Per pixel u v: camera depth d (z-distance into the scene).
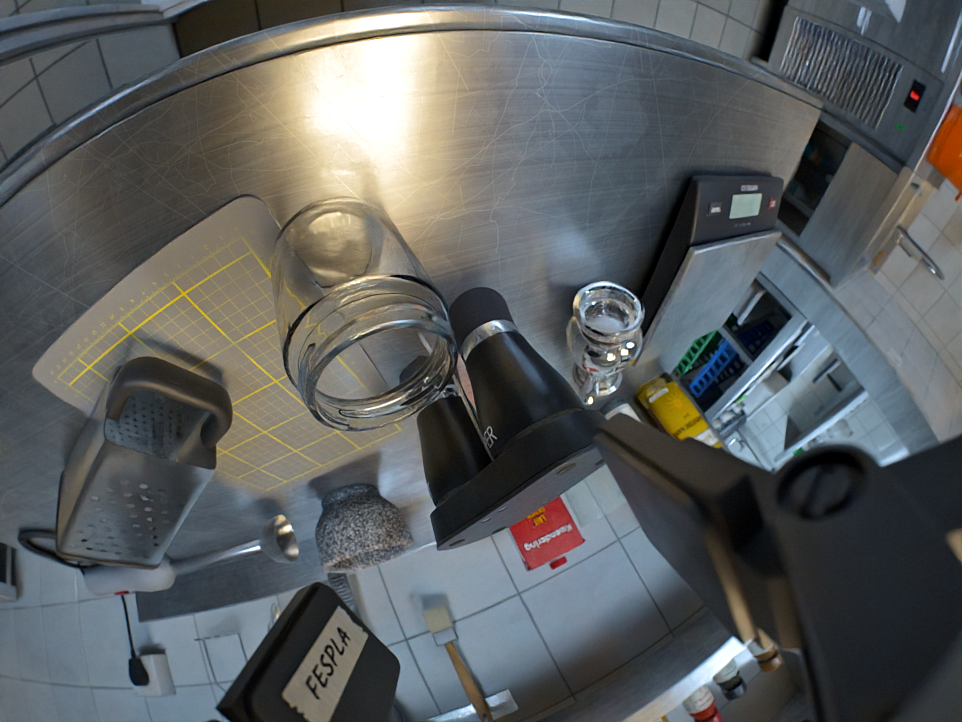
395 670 0.064
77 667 0.246
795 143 0.279
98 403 0.146
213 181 0.125
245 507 0.362
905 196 0.892
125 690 0.272
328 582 0.508
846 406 1.390
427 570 0.539
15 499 0.142
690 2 0.795
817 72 0.779
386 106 0.141
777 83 0.204
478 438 0.231
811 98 0.229
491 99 0.159
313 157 0.144
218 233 0.142
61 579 0.350
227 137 0.115
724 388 2.594
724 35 0.933
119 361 0.152
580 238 0.272
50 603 0.301
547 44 0.143
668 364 0.626
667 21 0.852
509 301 0.295
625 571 0.547
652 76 0.176
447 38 0.125
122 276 0.126
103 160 0.084
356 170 0.160
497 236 0.236
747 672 0.411
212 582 0.454
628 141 0.213
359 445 0.359
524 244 0.252
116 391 0.129
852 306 1.066
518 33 0.134
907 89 0.487
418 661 0.446
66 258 0.097
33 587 0.297
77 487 0.125
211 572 0.464
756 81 0.203
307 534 0.514
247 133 0.119
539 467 0.161
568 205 0.240
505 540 0.578
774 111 0.231
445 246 0.224
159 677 0.303
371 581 0.519
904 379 0.851
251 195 0.141
